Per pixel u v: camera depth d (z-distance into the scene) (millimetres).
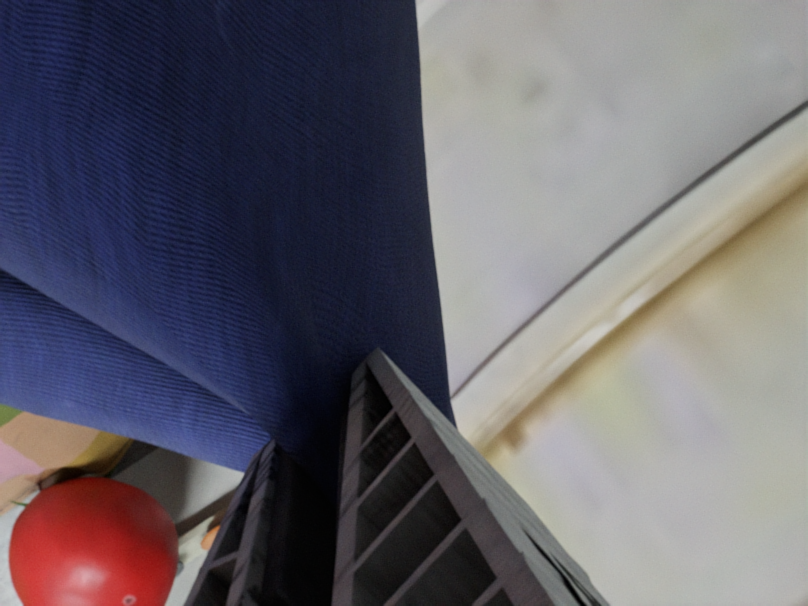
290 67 126
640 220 234
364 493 98
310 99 128
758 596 224
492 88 248
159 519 534
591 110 240
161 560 525
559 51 243
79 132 115
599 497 239
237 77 122
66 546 510
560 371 241
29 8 114
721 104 232
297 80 127
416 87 149
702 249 230
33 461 518
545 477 245
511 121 246
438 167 253
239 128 121
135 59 116
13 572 527
